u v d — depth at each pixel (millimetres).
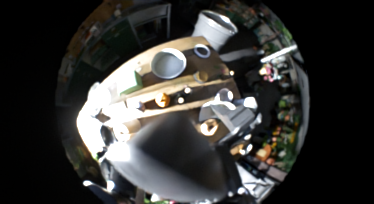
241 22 1240
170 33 1289
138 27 932
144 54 343
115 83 313
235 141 67
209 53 386
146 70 344
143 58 342
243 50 1651
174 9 1356
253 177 70
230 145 68
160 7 448
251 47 1830
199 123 373
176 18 1337
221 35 656
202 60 390
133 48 1059
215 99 391
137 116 331
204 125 349
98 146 254
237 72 1502
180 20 1269
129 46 947
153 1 372
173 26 1309
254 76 916
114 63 1080
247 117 60
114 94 311
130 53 1148
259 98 1656
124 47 882
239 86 1487
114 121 305
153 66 329
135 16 420
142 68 341
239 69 1524
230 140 76
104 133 267
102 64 850
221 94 394
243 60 1592
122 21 355
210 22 523
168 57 358
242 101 331
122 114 317
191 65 379
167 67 356
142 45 1191
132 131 231
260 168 505
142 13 431
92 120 231
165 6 456
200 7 968
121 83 251
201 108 377
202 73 374
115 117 308
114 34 476
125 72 324
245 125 62
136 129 268
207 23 556
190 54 381
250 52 1746
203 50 395
